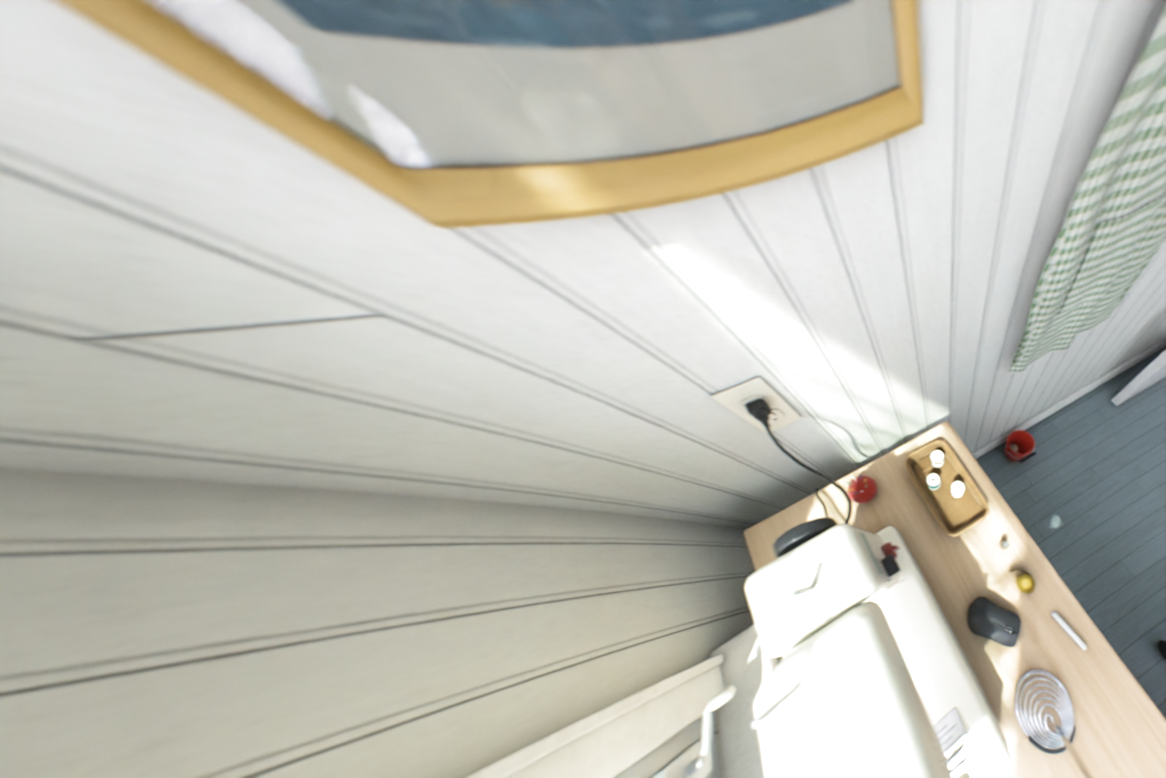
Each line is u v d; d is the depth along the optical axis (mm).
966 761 380
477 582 347
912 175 314
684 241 269
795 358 406
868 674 246
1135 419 1466
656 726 381
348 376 272
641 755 362
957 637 490
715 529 648
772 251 300
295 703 273
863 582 287
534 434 344
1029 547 541
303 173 211
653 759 386
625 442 392
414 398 292
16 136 198
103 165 204
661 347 321
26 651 247
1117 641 1116
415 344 267
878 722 235
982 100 306
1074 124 377
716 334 334
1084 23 318
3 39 185
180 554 280
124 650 257
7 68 189
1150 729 449
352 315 250
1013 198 398
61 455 274
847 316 396
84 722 244
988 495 581
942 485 588
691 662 462
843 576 288
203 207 214
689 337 325
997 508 570
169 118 198
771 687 466
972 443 1204
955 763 380
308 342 255
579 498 435
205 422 275
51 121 196
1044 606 504
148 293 231
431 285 247
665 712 393
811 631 277
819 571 290
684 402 381
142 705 252
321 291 240
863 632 258
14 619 250
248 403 272
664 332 312
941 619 442
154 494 288
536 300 265
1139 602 1162
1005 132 337
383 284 243
